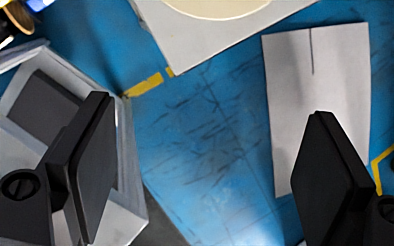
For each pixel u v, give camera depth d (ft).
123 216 1.900
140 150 4.986
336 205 0.245
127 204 1.970
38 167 0.252
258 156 5.464
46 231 0.175
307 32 4.968
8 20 3.035
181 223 5.541
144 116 4.844
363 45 5.280
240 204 5.683
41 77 3.637
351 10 5.060
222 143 5.246
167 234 5.537
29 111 3.652
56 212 0.213
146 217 1.977
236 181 5.517
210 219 5.643
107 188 0.329
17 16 3.154
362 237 0.215
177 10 1.643
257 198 5.726
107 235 1.918
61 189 0.231
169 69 4.721
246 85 5.045
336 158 0.261
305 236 0.301
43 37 4.087
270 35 4.858
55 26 4.182
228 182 5.488
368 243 0.189
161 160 5.108
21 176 0.219
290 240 6.265
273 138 5.402
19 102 3.591
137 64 4.600
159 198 5.300
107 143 0.319
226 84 4.971
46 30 4.167
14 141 1.626
